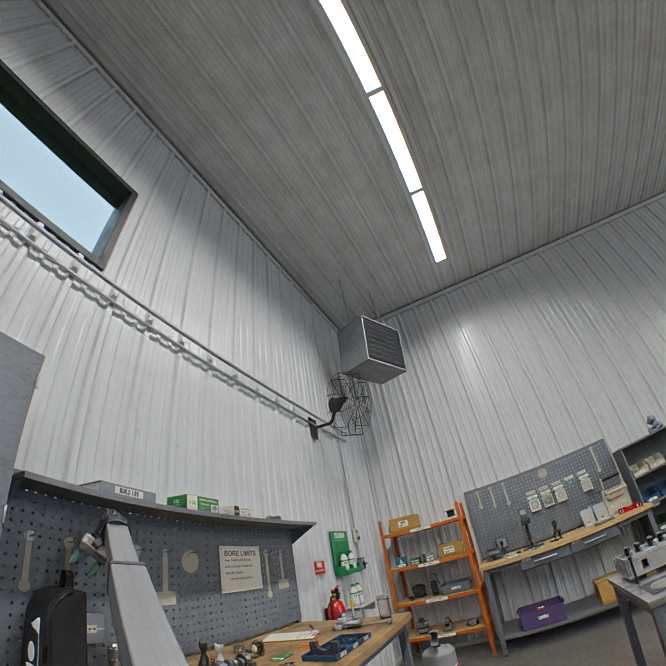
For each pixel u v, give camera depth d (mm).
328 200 3537
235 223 3459
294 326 3859
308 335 4090
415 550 3371
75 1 1583
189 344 2097
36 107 1406
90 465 1156
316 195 3485
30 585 690
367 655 987
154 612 446
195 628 1126
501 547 2907
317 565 2220
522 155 3321
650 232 3726
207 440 1863
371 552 3166
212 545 1483
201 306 2385
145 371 1672
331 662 901
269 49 2268
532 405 3606
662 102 2689
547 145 3215
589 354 3525
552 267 4299
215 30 2060
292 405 3014
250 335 2879
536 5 2024
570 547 2270
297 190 3406
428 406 4216
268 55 2293
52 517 913
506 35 2268
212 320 2413
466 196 3724
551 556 2299
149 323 1809
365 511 3453
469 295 4758
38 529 813
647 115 2849
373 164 3275
